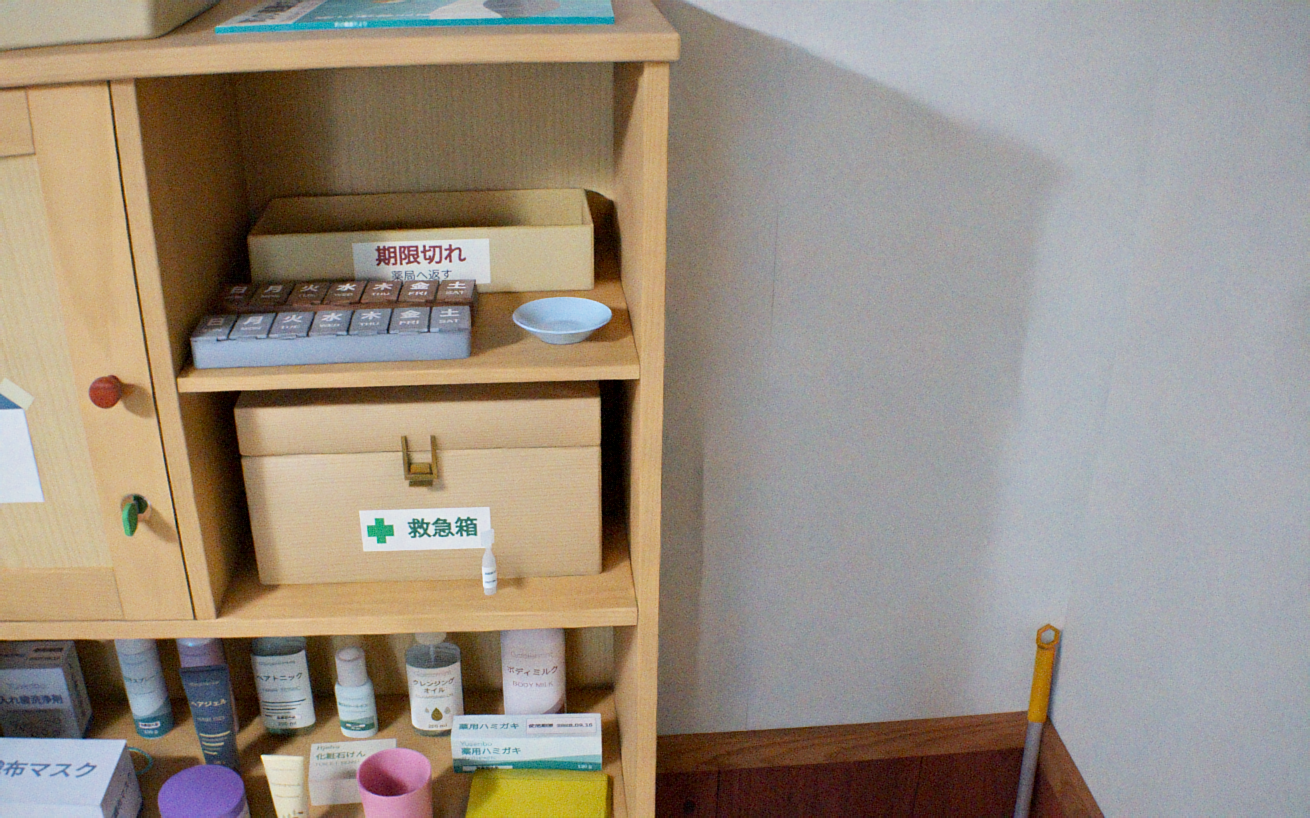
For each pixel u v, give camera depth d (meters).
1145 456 1.287
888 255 1.276
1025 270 1.296
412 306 0.995
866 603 1.469
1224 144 1.096
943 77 1.197
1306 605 0.990
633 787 1.162
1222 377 1.124
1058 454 1.401
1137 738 1.308
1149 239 1.258
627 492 1.123
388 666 1.418
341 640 1.397
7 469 0.937
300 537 1.042
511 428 1.014
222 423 1.053
